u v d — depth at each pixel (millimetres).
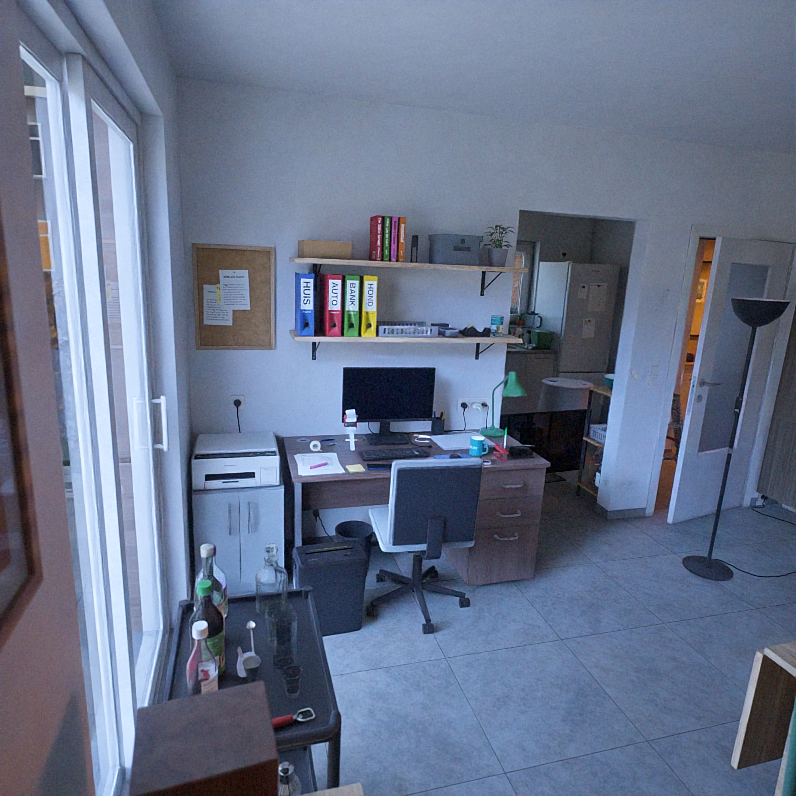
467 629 2747
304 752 1874
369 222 3091
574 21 1903
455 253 3001
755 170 3687
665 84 2485
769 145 3513
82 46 1322
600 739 2135
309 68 2491
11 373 631
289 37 2153
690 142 3509
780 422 4181
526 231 6265
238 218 2906
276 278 3029
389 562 3330
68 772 850
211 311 2965
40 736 738
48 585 780
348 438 3251
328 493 3218
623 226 5981
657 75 2378
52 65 1290
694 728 2208
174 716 835
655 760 2053
